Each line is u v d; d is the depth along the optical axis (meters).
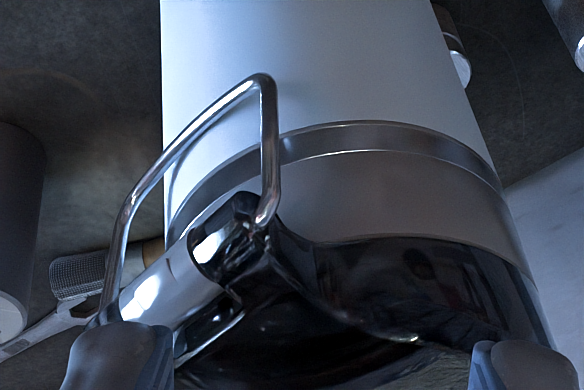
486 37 0.413
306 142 0.162
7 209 0.382
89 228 0.481
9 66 0.391
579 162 0.504
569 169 0.506
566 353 0.449
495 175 0.180
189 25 0.208
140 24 0.382
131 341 0.111
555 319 0.462
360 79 0.173
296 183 0.156
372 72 0.176
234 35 0.191
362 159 0.158
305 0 0.192
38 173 0.415
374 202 0.151
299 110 0.168
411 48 0.188
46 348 0.566
